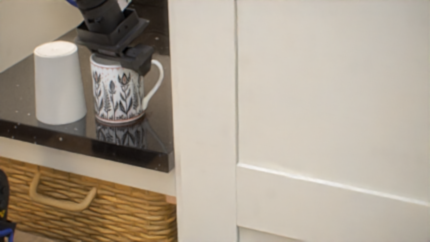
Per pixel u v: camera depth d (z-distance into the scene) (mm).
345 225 1204
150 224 1399
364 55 1111
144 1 1877
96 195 1417
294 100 1176
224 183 1264
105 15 1317
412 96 1104
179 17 1195
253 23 1160
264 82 1185
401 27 1077
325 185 1195
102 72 1351
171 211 1391
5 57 1577
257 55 1175
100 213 1427
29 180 1464
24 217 1513
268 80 1181
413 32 1073
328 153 1183
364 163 1166
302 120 1182
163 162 1296
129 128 1364
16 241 1370
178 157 1307
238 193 1260
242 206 1265
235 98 1207
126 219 1411
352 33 1107
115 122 1380
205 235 1312
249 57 1181
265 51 1168
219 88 1209
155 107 1429
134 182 1359
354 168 1175
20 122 1389
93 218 1442
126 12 1357
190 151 1268
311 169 1203
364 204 1180
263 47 1167
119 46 1312
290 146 1204
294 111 1182
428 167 1130
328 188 1195
